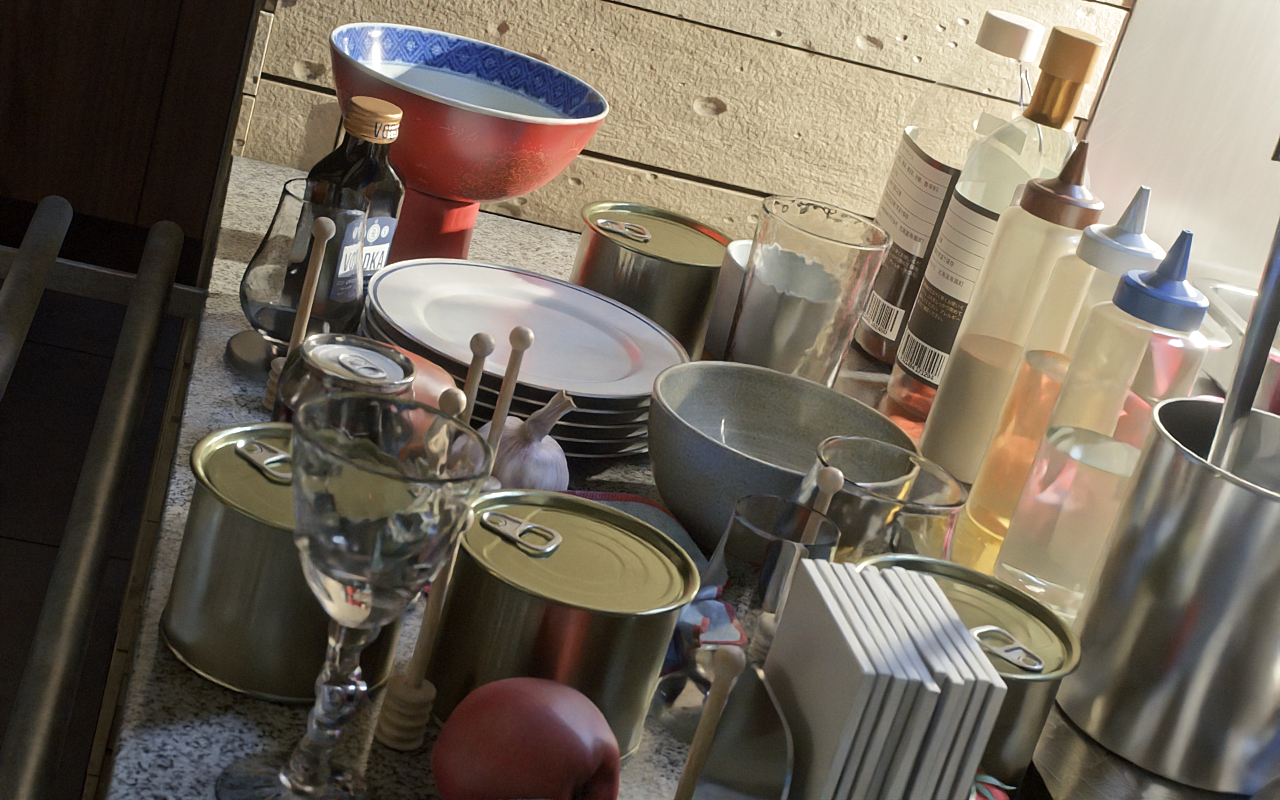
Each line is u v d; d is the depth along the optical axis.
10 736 0.969
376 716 0.937
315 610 0.911
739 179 1.646
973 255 1.370
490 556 0.928
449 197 1.392
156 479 1.688
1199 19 1.632
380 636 0.938
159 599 0.979
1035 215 1.278
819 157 1.646
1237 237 1.704
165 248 1.558
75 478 2.805
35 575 2.556
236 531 0.905
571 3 1.581
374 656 0.941
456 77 1.490
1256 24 1.638
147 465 2.894
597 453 1.226
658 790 0.944
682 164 1.637
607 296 1.394
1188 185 1.683
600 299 1.356
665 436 1.164
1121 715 1.042
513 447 1.147
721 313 1.367
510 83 1.489
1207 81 1.652
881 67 1.623
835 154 1.646
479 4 1.574
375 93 1.343
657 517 1.148
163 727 0.886
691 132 1.628
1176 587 1.017
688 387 1.241
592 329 1.325
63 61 3.306
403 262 1.316
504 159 1.356
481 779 0.839
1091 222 1.278
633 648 0.922
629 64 1.603
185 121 3.360
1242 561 1.000
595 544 0.968
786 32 1.604
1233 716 1.024
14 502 2.704
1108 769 1.034
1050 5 1.618
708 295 1.401
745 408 1.266
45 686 1.004
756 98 1.623
